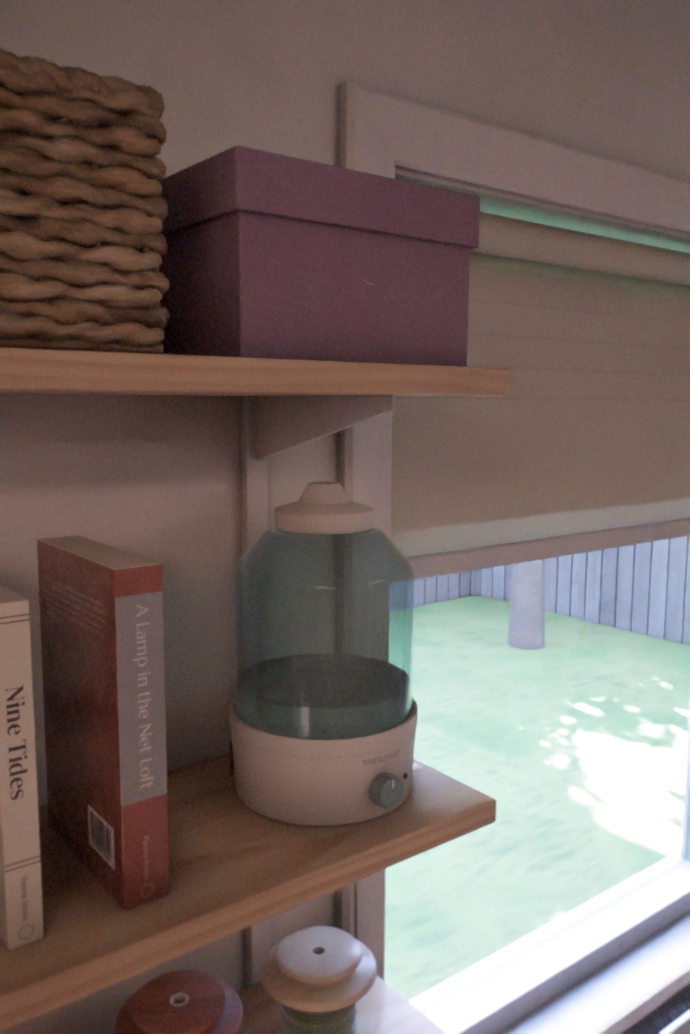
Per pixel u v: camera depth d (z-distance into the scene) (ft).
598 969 4.458
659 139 3.470
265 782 2.062
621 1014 3.270
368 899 2.869
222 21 2.265
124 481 2.236
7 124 1.341
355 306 1.832
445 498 3.175
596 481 3.719
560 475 3.566
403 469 3.034
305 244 1.739
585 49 3.142
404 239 1.894
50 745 1.989
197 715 2.446
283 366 1.663
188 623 2.396
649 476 3.958
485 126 2.809
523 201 3.032
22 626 1.527
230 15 2.277
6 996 1.461
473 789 2.248
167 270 1.895
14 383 1.360
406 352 1.933
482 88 2.854
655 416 3.936
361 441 2.635
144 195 1.505
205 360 1.560
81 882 1.803
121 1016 1.980
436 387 1.913
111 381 1.456
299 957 2.138
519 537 3.451
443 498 3.169
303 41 2.420
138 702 1.669
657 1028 3.321
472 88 2.826
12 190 1.368
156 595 1.668
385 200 1.832
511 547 3.386
